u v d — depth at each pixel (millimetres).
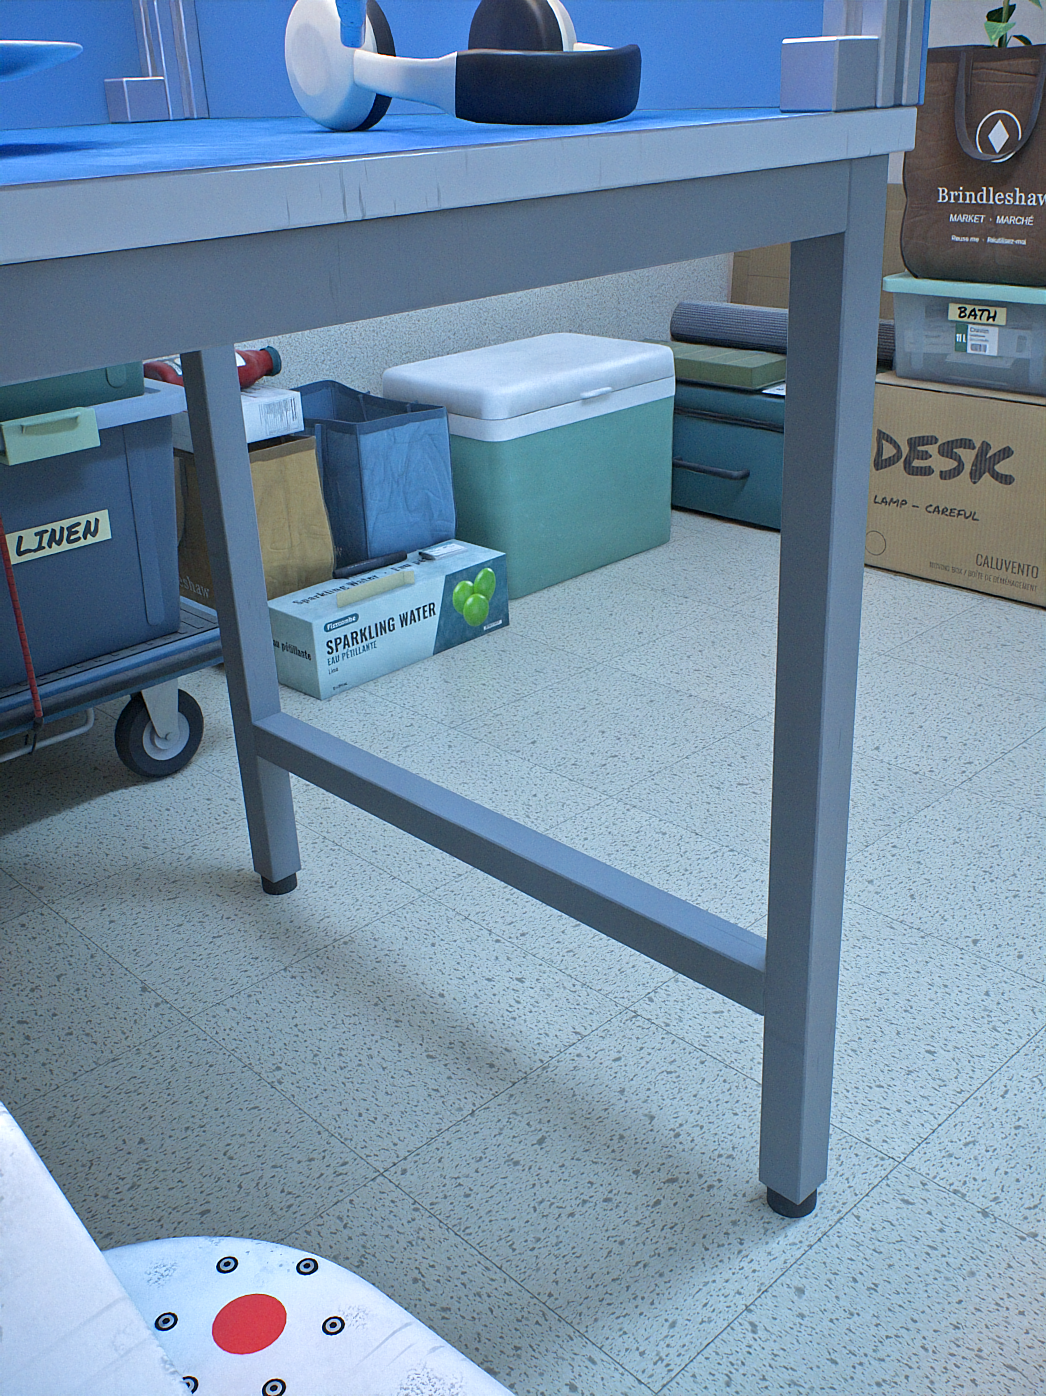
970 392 2226
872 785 1735
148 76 1233
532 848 1199
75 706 1654
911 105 772
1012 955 1396
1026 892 1500
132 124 1171
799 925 977
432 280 579
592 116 711
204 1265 585
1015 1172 1126
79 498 1607
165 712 1794
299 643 2032
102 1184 1157
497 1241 1082
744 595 2375
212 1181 1155
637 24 892
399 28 1046
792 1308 1012
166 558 1718
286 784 1517
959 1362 965
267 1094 1251
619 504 2520
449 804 1277
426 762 1845
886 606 2299
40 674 1650
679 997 1356
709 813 1688
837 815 951
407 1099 1237
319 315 544
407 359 2606
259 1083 1265
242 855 1642
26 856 1661
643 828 1661
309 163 511
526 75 686
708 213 690
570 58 690
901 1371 960
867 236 791
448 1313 1021
